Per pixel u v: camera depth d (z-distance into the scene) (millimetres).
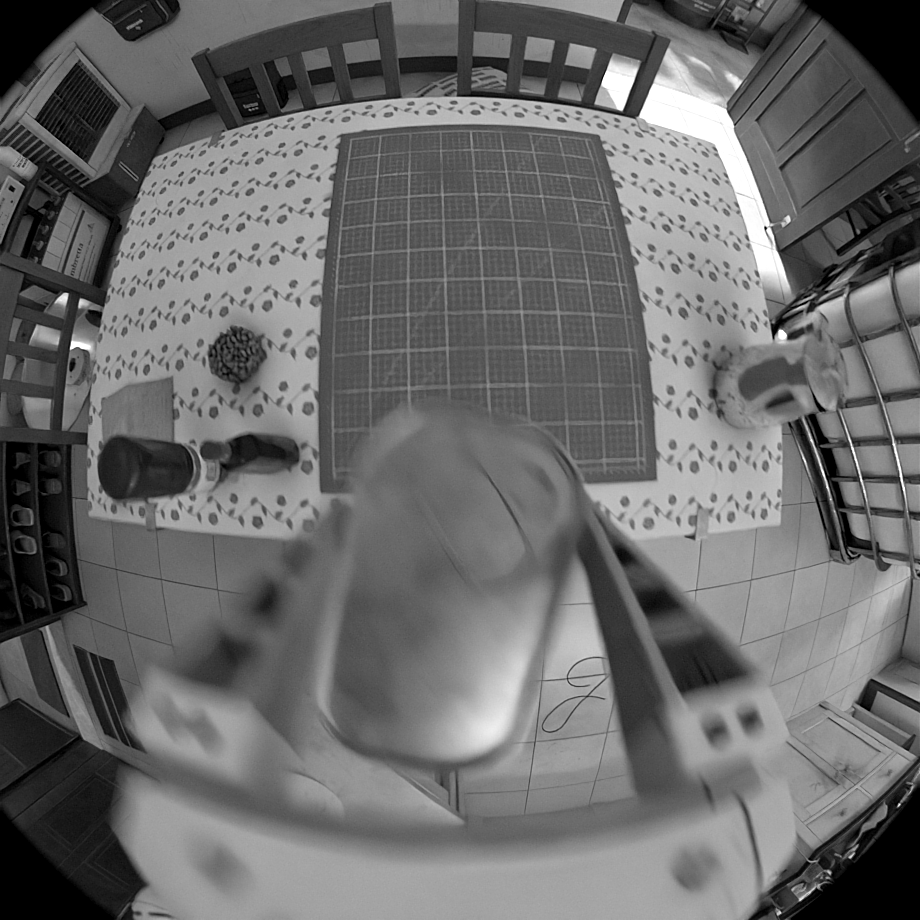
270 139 511
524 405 494
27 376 790
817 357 304
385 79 574
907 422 644
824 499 1245
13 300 449
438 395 495
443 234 500
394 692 92
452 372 496
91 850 511
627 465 492
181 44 766
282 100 1252
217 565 1252
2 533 823
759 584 1239
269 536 496
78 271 1098
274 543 1253
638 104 582
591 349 496
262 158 510
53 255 916
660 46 407
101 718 1226
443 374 496
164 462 328
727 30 1274
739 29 1186
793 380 336
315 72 1214
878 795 407
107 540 1255
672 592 67
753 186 1281
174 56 820
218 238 506
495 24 444
